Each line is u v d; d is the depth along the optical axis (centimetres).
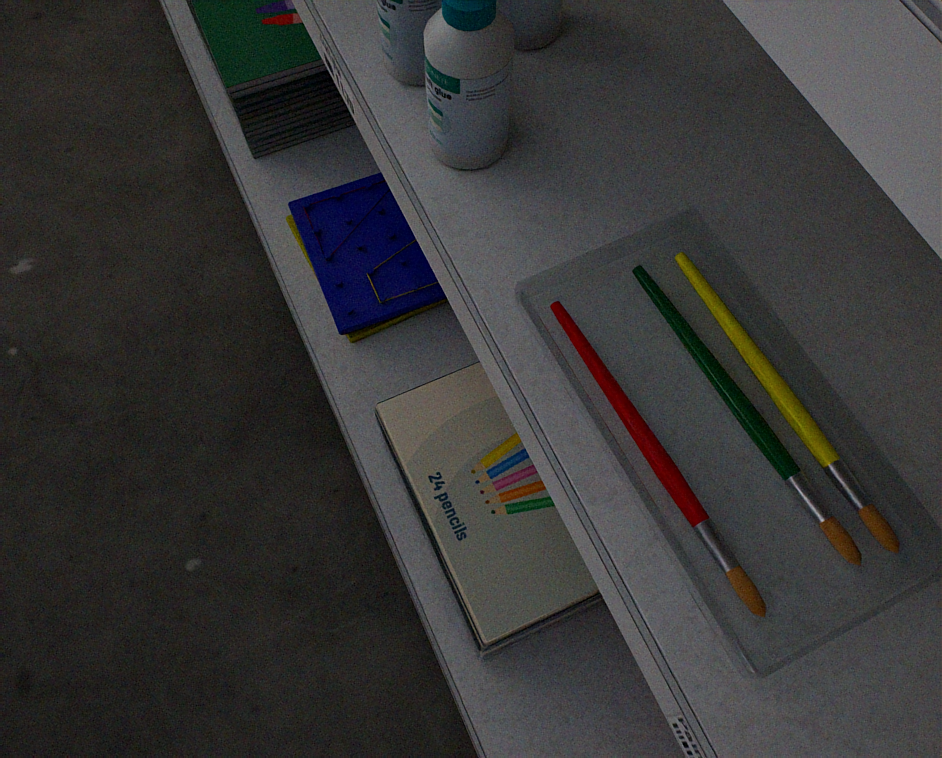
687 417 42.2
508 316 44.8
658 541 39.5
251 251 94.8
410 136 50.3
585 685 63.1
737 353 43.7
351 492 82.3
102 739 72.9
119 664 75.6
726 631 37.7
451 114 44.9
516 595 56.5
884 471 40.9
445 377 63.6
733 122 50.5
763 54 52.9
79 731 73.2
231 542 80.3
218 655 75.8
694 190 48.3
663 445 41.6
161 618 77.3
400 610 77.4
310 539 80.3
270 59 78.0
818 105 18.8
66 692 74.6
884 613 38.0
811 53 18.4
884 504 40.2
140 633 76.7
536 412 42.4
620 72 52.4
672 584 38.6
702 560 39.1
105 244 95.4
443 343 75.8
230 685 74.7
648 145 49.8
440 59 41.8
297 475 83.1
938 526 39.7
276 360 88.7
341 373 74.6
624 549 39.3
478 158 48.0
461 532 58.4
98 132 102.6
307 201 79.8
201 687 74.6
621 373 43.3
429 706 73.8
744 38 53.6
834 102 18.3
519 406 42.7
